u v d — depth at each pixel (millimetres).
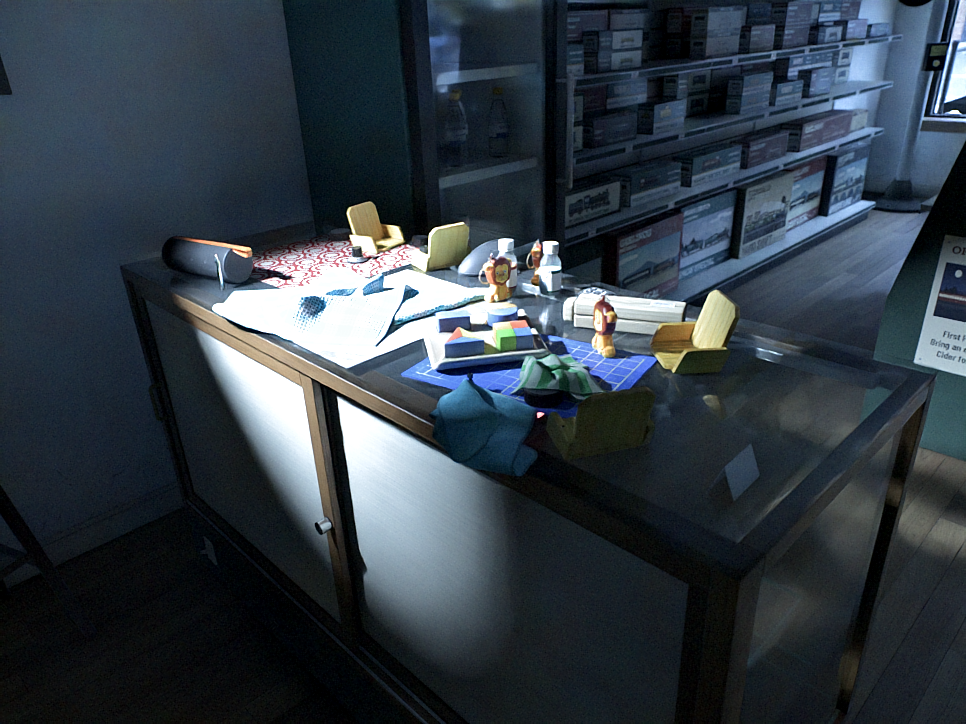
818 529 2135
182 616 1924
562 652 943
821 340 3340
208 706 1664
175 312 1490
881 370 1008
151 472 2274
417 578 1168
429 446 1010
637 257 3328
